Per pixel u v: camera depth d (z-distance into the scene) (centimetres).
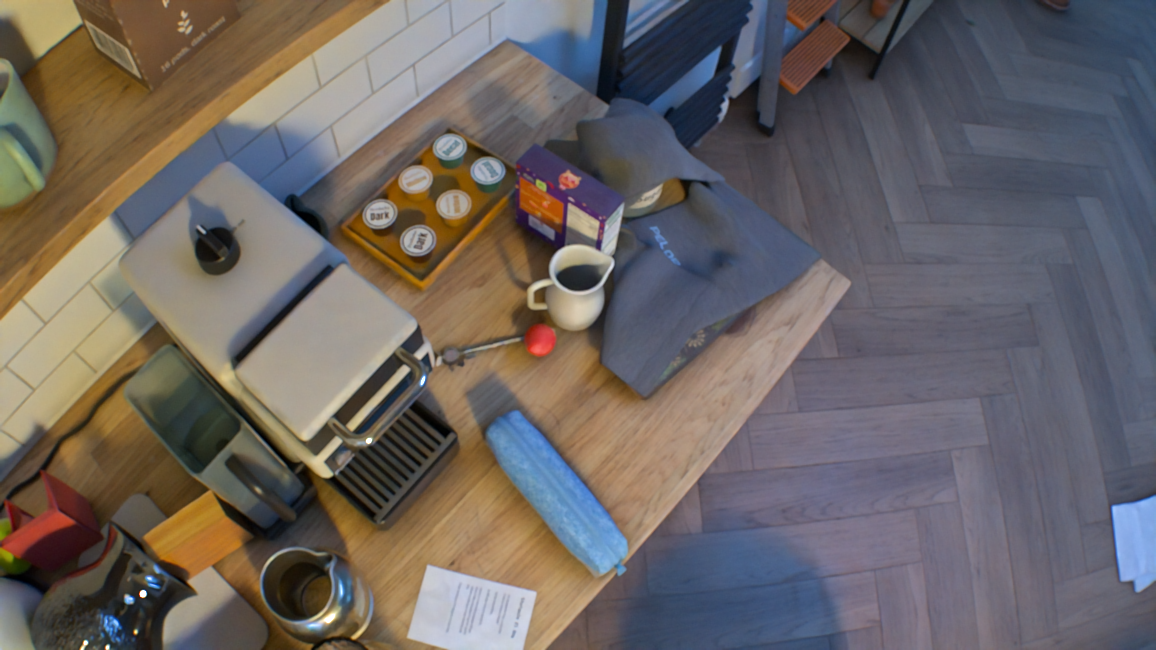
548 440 90.9
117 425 88.7
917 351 199.8
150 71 53.3
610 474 89.4
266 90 86.4
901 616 168.0
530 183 93.9
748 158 225.4
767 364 96.2
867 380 195.4
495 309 98.0
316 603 79.3
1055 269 214.8
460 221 101.2
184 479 86.3
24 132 46.1
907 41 255.8
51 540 75.0
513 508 87.2
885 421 190.5
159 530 73.3
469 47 113.7
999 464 185.7
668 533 176.7
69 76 56.0
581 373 94.8
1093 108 251.6
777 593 170.7
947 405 193.0
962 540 176.5
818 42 220.2
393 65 102.6
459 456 89.6
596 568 80.7
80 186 50.8
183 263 67.5
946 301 207.2
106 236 79.1
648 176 95.1
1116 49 273.1
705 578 172.1
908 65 249.8
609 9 126.2
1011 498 181.4
